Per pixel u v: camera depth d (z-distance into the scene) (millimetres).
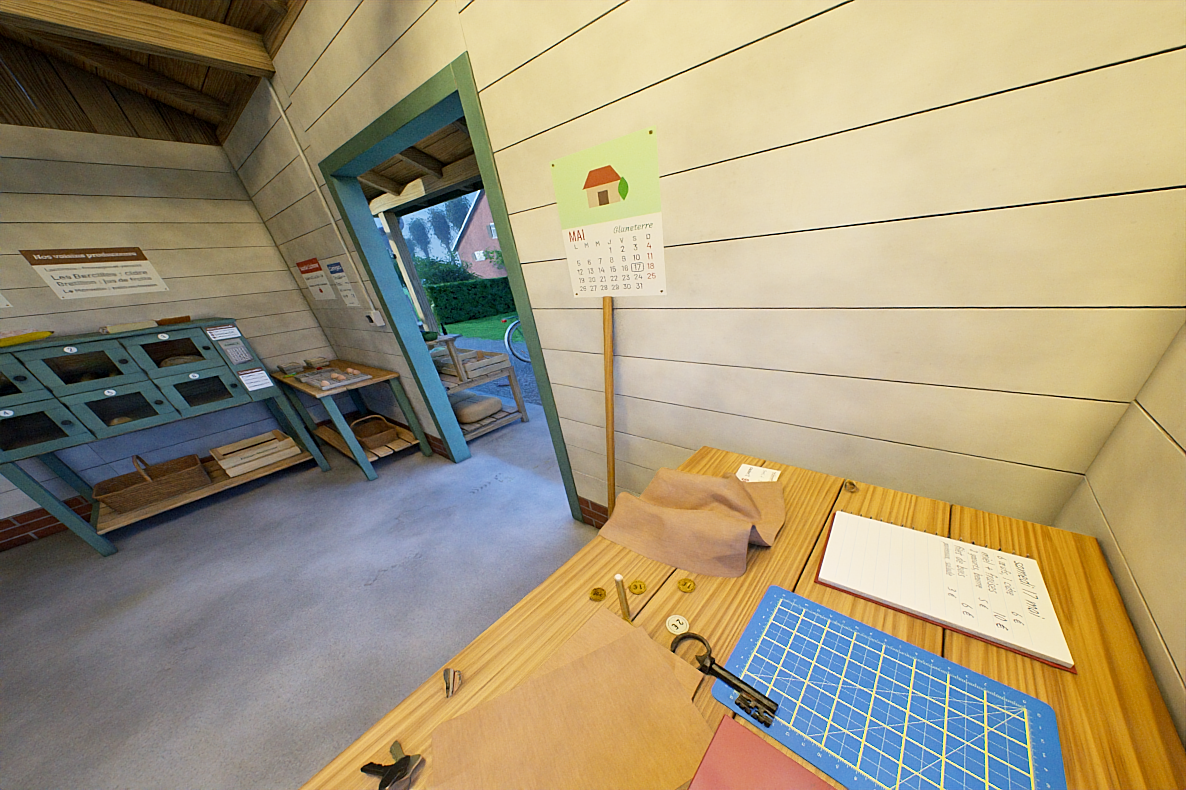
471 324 9109
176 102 2020
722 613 463
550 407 1449
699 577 517
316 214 1901
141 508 2002
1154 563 406
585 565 558
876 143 571
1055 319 548
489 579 1485
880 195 597
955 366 644
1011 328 580
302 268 2416
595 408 1296
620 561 559
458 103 1068
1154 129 430
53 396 1635
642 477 1323
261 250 2466
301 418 2840
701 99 680
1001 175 514
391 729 378
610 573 539
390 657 1216
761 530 577
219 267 2342
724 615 460
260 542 1850
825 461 874
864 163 590
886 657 395
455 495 2077
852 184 611
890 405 735
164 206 2128
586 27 737
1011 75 471
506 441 2669
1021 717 336
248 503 2211
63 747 1057
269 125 1741
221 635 1359
